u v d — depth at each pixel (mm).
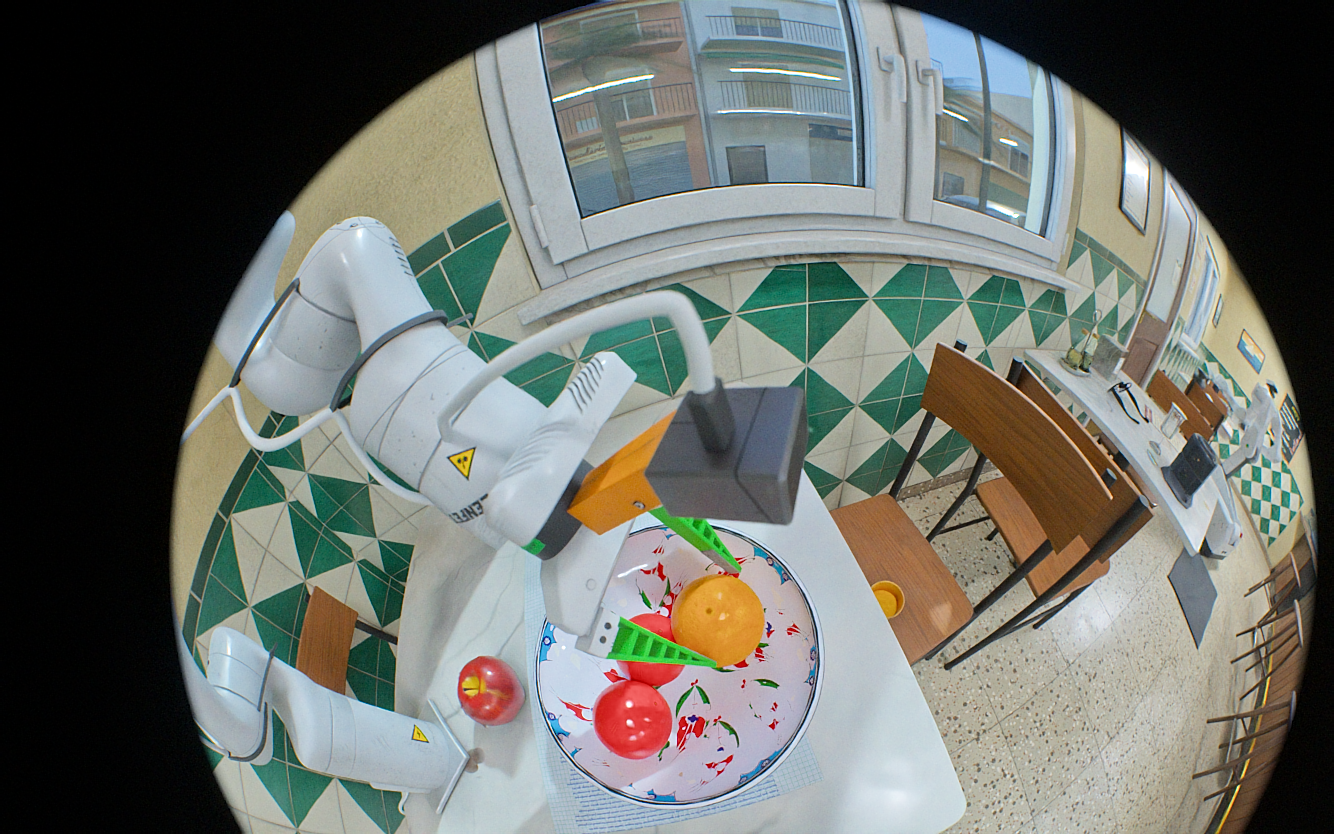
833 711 300
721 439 90
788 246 412
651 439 116
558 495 103
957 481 1337
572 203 297
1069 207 294
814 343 650
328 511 447
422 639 373
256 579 198
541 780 279
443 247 245
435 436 99
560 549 159
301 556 364
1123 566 1018
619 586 338
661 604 348
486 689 268
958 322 657
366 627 497
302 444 294
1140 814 443
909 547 703
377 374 72
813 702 235
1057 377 574
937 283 556
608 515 143
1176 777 423
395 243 55
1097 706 771
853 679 314
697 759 256
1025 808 673
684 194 343
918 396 858
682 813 262
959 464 1226
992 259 446
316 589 356
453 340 101
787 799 263
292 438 53
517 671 343
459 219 222
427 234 208
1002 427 454
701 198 356
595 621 181
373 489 499
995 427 469
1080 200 249
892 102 182
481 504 121
